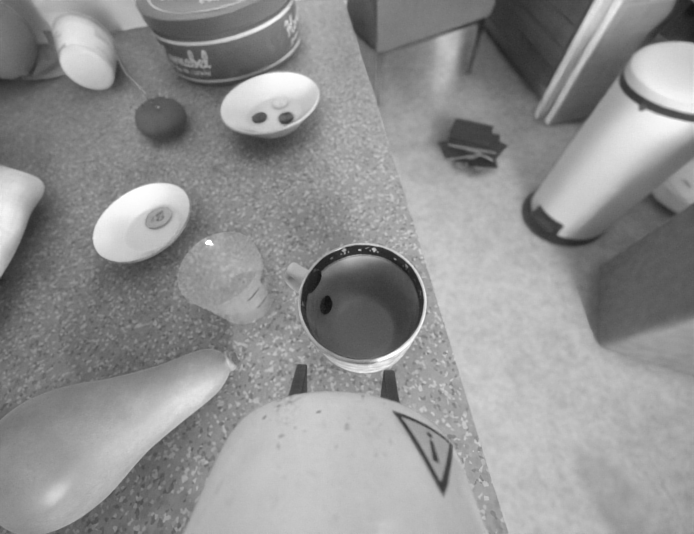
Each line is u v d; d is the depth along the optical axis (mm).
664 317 786
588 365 987
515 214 1304
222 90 373
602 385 956
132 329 224
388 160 285
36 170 329
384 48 1495
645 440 878
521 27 1653
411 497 61
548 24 1465
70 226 282
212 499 66
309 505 57
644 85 762
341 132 311
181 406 166
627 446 875
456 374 188
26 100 406
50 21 470
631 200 987
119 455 147
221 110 309
